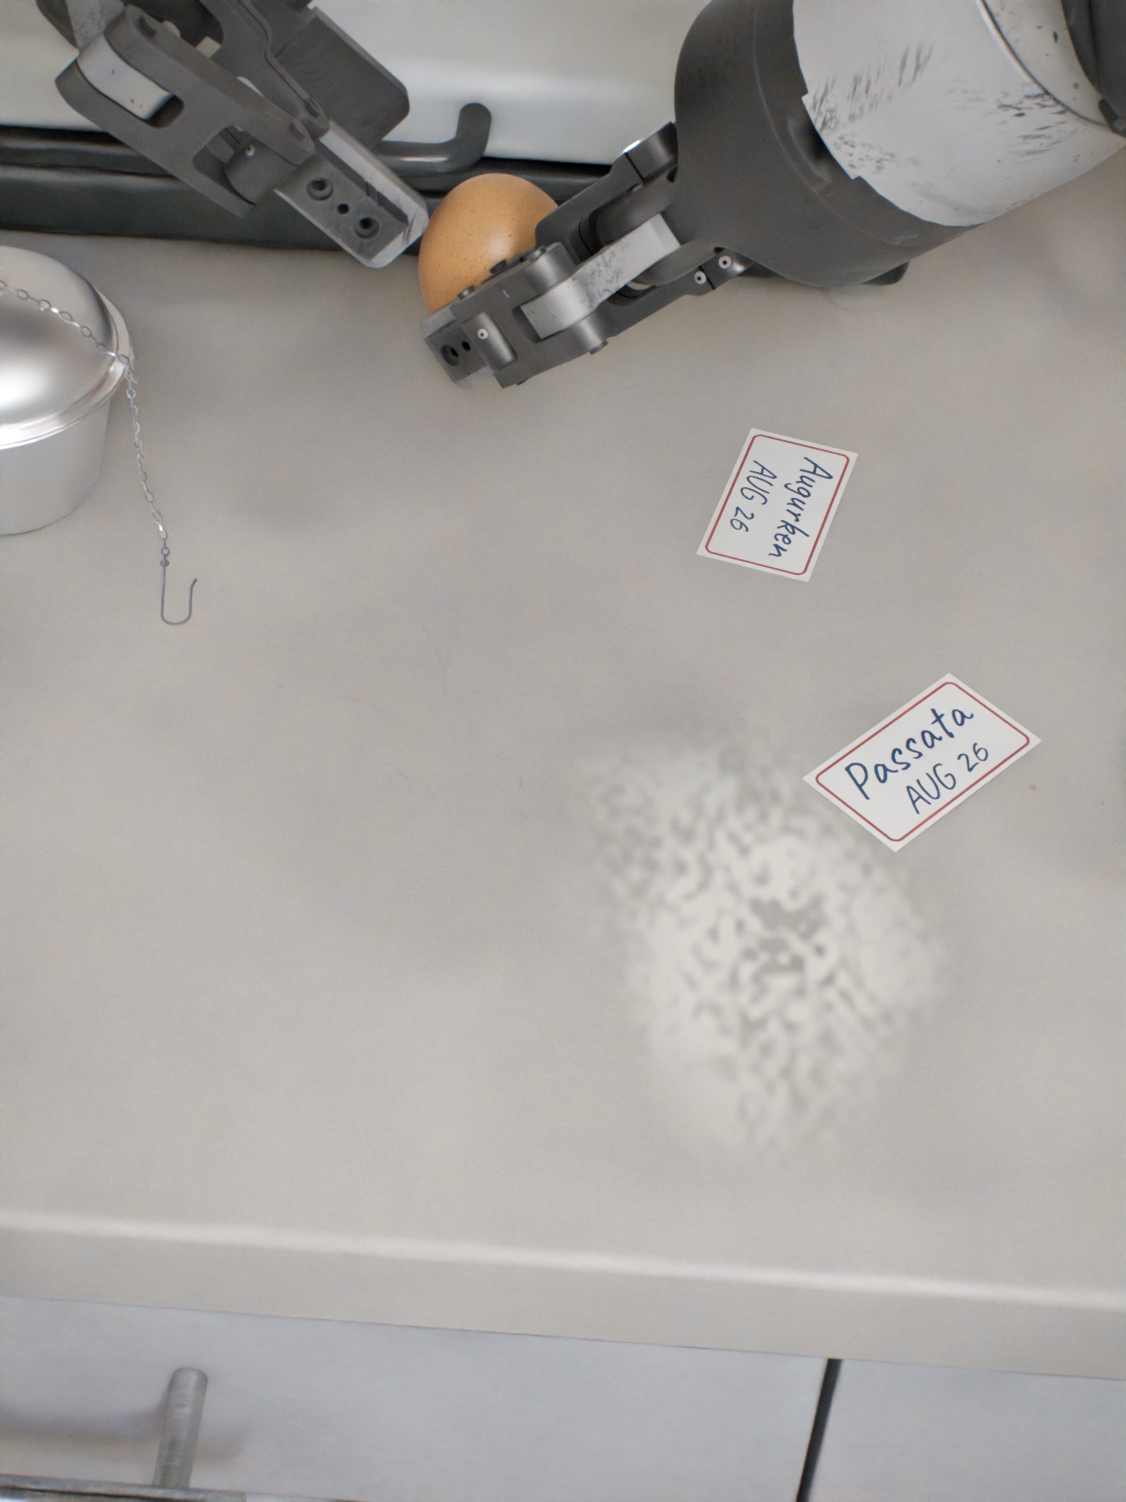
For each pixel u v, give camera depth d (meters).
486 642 0.694
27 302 0.678
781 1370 0.638
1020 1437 0.657
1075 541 0.729
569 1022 0.607
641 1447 0.676
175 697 0.675
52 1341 0.652
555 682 0.684
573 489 0.738
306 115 0.592
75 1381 0.668
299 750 0.664
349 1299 0.581
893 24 0.500
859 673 0.690
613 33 0.758
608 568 0.715
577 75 0.744
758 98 0.534
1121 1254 0.568
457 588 0.708
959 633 0.702
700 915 0.631
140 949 0.618
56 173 0.782
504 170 0.770
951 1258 0.566
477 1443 0.680
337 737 0.668
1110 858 0.648
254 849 0.640
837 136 0.523
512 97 0.745
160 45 0.546
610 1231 0.568
